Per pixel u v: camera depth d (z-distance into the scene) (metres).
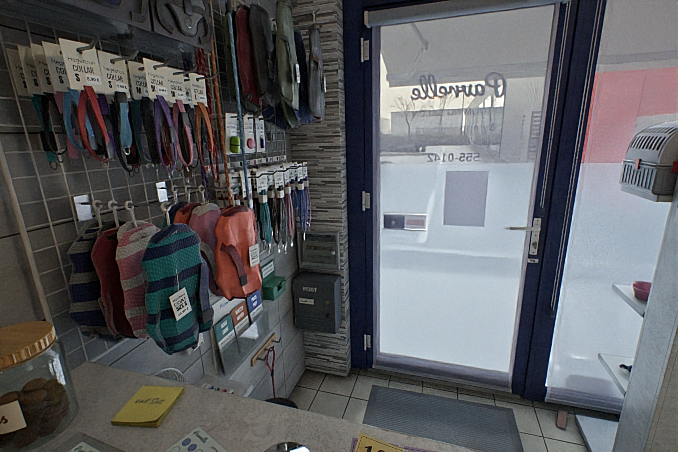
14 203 0.650
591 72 1.465
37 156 0.713
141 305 0.726
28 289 0.710
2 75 0.651
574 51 1.464
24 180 0.694
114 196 0.885
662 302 1.228
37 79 0.624
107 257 0.715
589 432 1.692
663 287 1.227
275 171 1.239
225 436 0.492
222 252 0.893
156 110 0.767
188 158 0.977
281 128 1.538
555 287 1.741
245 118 1.191
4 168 0.633
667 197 1.213
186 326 0.748
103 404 0.560
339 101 1.730
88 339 0.838
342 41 1.726
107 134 0.640
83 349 0.794
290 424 0.510
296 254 2.017
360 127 1.827
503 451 1.633
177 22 0.801
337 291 1.934
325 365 2.199
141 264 0.666
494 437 1.710
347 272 2.053
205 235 0.927
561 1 1.416
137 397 0.561
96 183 0.837
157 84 0.755
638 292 1.430
